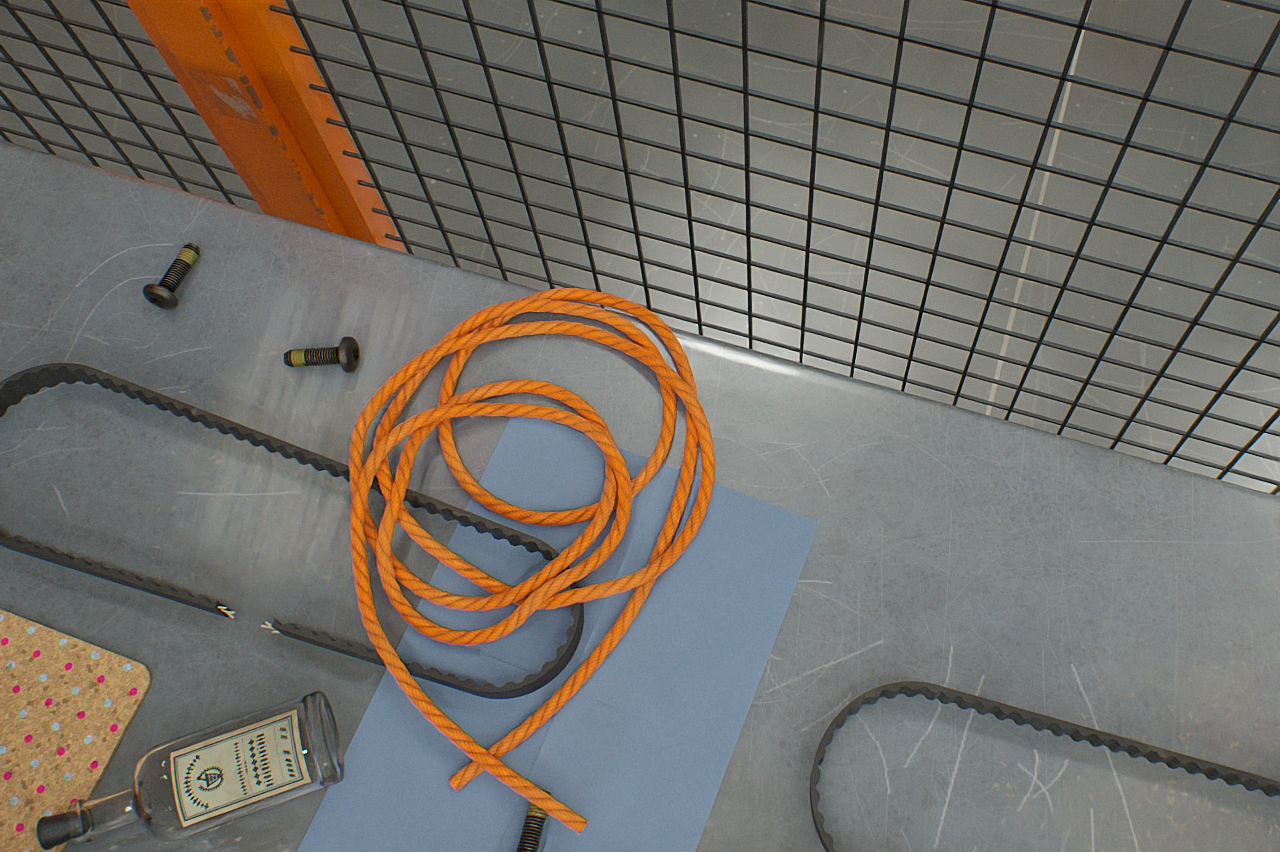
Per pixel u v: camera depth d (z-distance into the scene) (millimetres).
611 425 762
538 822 665
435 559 730
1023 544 735
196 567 727
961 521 740
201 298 792
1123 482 750
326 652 709
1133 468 753
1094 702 701
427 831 673
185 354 778
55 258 802
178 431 758
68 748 686
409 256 805
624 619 710
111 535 734
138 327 784
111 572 705
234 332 783
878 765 688
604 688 702
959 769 687
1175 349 1088
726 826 675
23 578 724
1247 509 744
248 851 669
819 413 765
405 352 779
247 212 816
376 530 723
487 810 677
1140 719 698
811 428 762
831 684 704
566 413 755
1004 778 686
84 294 793
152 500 742
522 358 778
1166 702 701
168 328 784
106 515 738
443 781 683
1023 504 744
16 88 1301
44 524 736
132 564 727
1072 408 1239
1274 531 739
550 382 772
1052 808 680
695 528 730
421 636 712
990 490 748
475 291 795
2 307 789
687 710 698
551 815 677
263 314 788
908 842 673
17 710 693
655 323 780
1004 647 712
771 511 741
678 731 693
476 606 708
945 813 679
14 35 1205
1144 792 683
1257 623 718
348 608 719
